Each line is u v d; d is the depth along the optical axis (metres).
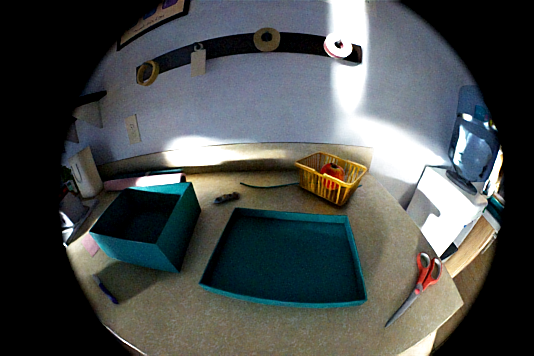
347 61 0.358
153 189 0.308
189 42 0.287
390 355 0.092
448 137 0.479
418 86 0.370
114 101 0.324
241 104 0.435
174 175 0.426
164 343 0.102
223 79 0.383
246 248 0.273
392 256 0.245
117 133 0.406
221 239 0.267
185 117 0.435
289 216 0.334
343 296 0.191
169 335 0.116
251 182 0.479
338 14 0.255
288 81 0.402
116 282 0.151
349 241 0.281
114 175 0.467
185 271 0.219
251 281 0.218
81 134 0.330
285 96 0.429
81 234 0.198
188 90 0.385
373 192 0.441
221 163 0.523
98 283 0.118
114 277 0.157
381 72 0.366
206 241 0.283
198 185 0.462
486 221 0.299
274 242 0.288
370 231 0.308
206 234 0.298
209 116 0.445
